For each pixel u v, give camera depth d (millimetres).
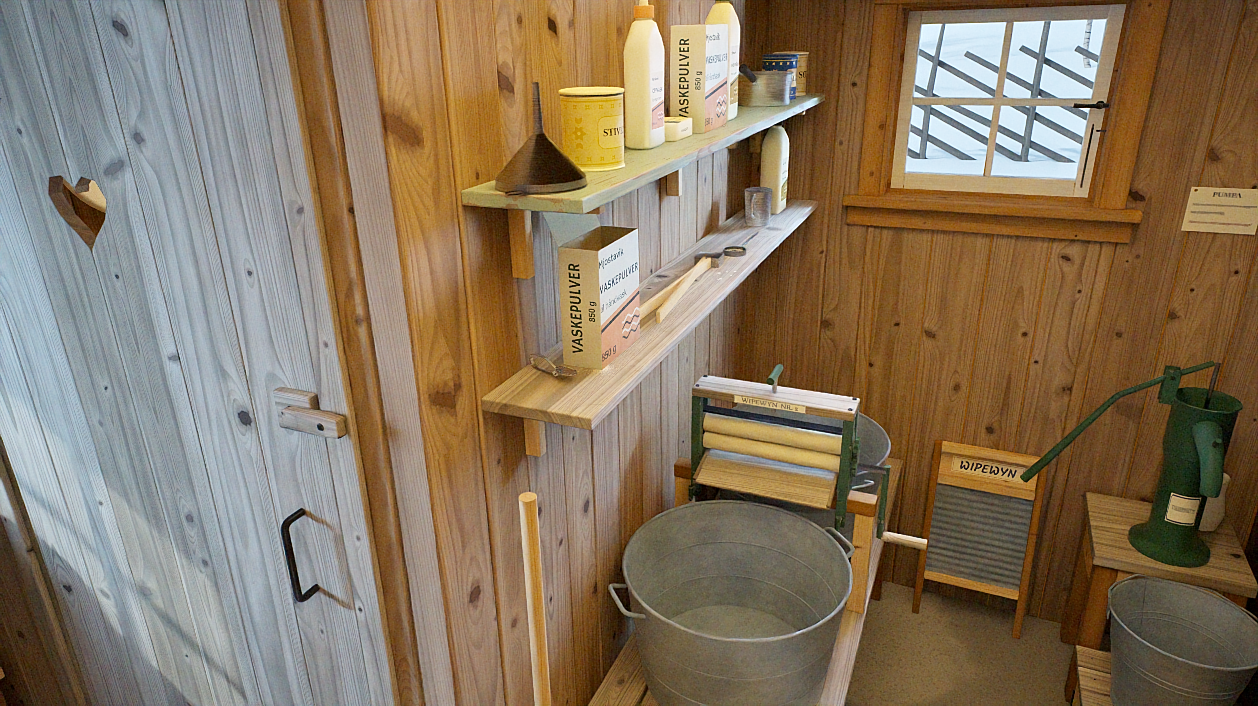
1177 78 1989
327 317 1057
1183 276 2129
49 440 1460
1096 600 2164
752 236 1995
